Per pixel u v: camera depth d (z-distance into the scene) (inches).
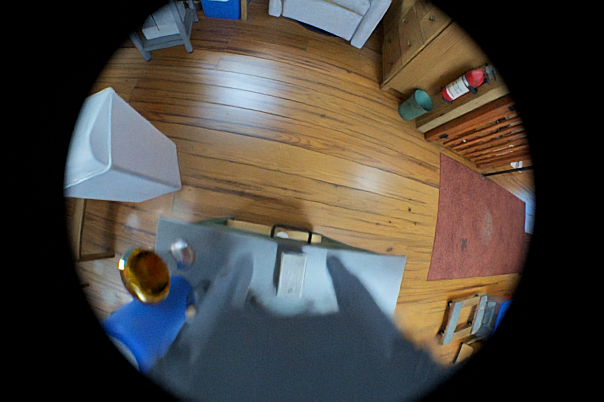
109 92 16.75
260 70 46.10
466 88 32.69
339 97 50.23
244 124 44.44
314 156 47.45
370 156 50.81
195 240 12.85
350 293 3.49
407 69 41.21
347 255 15.12
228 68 44.33
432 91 45.80
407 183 52.98
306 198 46.36
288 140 46.40
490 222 62.98
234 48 44.94
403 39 39.74
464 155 56.68
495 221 64.18
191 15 37.41
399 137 53.60
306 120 47.70
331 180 47.94
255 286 13.51
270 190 44.76
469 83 31.14
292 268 13.36
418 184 53.96
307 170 46.85
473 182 60.96
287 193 45.52
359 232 48.66
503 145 41.08
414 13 34.11
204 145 42.16
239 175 43.51
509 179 70.62
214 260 13.04
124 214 36.79
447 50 30.52
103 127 15.99
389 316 2.61
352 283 3.82
